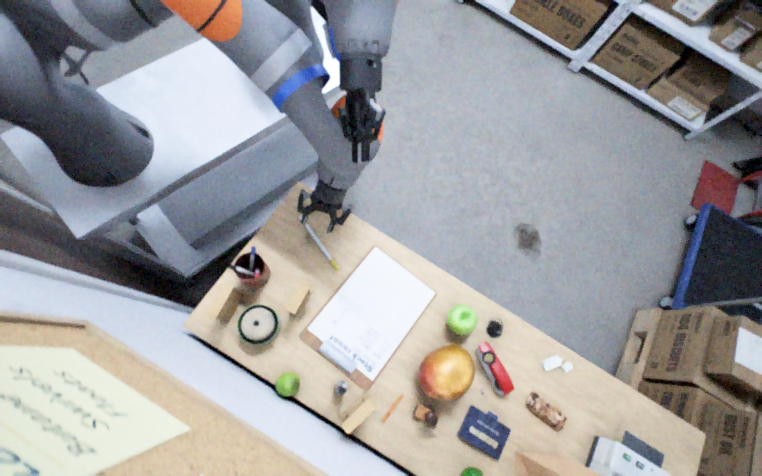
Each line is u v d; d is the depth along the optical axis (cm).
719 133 257.8
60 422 25.1
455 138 221.2
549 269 205.8
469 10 253.7
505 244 205.9
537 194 218.9
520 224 211.0
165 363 58.8
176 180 103.8
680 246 224.6
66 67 194.8
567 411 98.7
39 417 24.2
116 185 100.4
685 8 200.6
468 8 254.1
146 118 107.6
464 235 203.5
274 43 63.8
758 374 147.7
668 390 163.3
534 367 100.7
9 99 66.9
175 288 171.8
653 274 215.7
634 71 234.8
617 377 191.6
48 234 112.3
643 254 218.6
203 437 36.7
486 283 197.3
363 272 100.4
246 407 62.6
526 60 248.7
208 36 61.2
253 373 96.3
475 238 204.0
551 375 100.9
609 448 91.0
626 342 200.4
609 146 238.5
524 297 198.5
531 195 218.1
